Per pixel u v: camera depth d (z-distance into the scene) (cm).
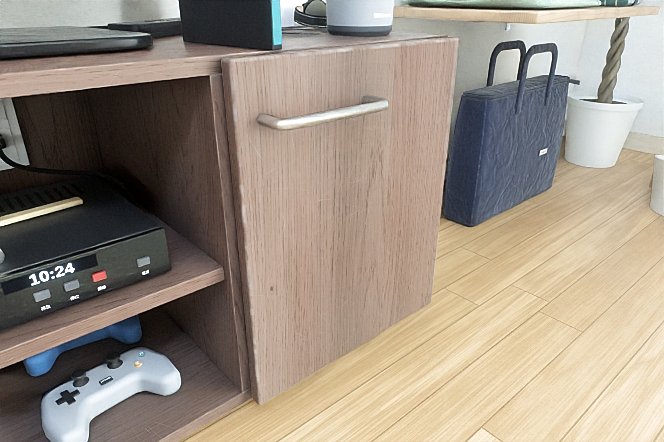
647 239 107.0
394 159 59.8
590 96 157.4
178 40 54.4
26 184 69.0
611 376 69.0
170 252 54.7
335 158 53.1
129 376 57.0
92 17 68.5
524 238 107.3
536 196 129.2
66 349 64.7
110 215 51.1
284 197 50.1
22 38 41.8
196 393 58.4
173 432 53.3
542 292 88.1
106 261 45.5
